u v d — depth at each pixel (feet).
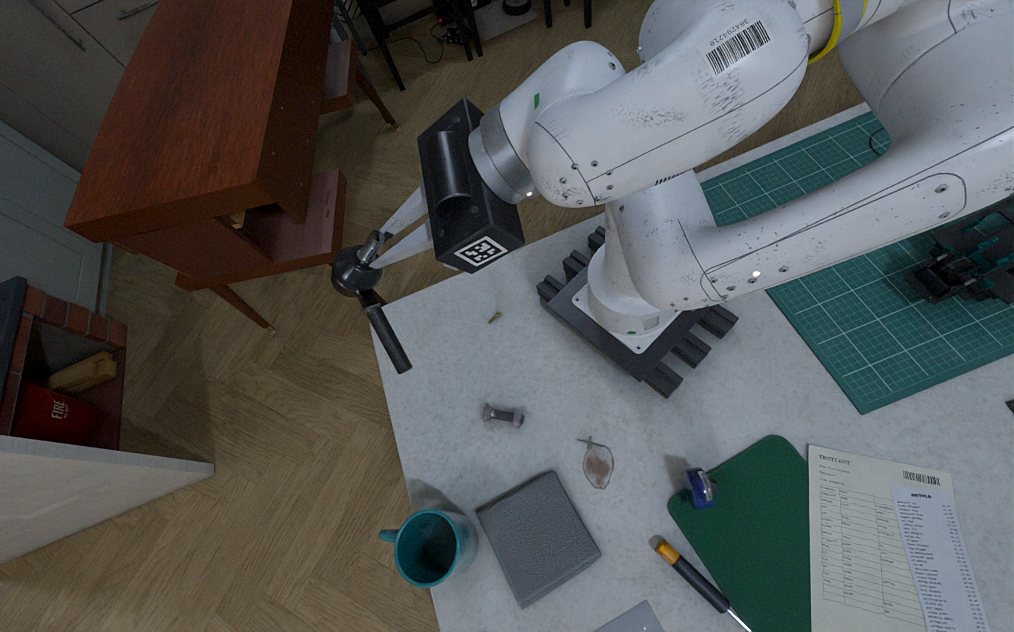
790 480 1.725
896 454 1.703
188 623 4.287
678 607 1.636
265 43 3.878
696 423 1.893
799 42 0.743
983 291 1.871
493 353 2.220
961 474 1.637
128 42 5.649
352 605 4.067
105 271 6.630
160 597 4.448
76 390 5.690
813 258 0.969
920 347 1.837
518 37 7.143
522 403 2.081
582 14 7.069
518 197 1.174
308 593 4.186
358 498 4.476
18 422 4.619
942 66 0.839
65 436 5.102
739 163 2.410
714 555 1.671
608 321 1.914
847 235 0.912
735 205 2.294
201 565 4.504
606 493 1.846
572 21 7.044
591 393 2.037
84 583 4.670
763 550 1.647
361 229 6.038
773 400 1.871
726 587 1.622
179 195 3.209
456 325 2.331
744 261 1.001
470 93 6.792
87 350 5.770
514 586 1.737
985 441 1.665
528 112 0.997
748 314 2.048
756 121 0.817
